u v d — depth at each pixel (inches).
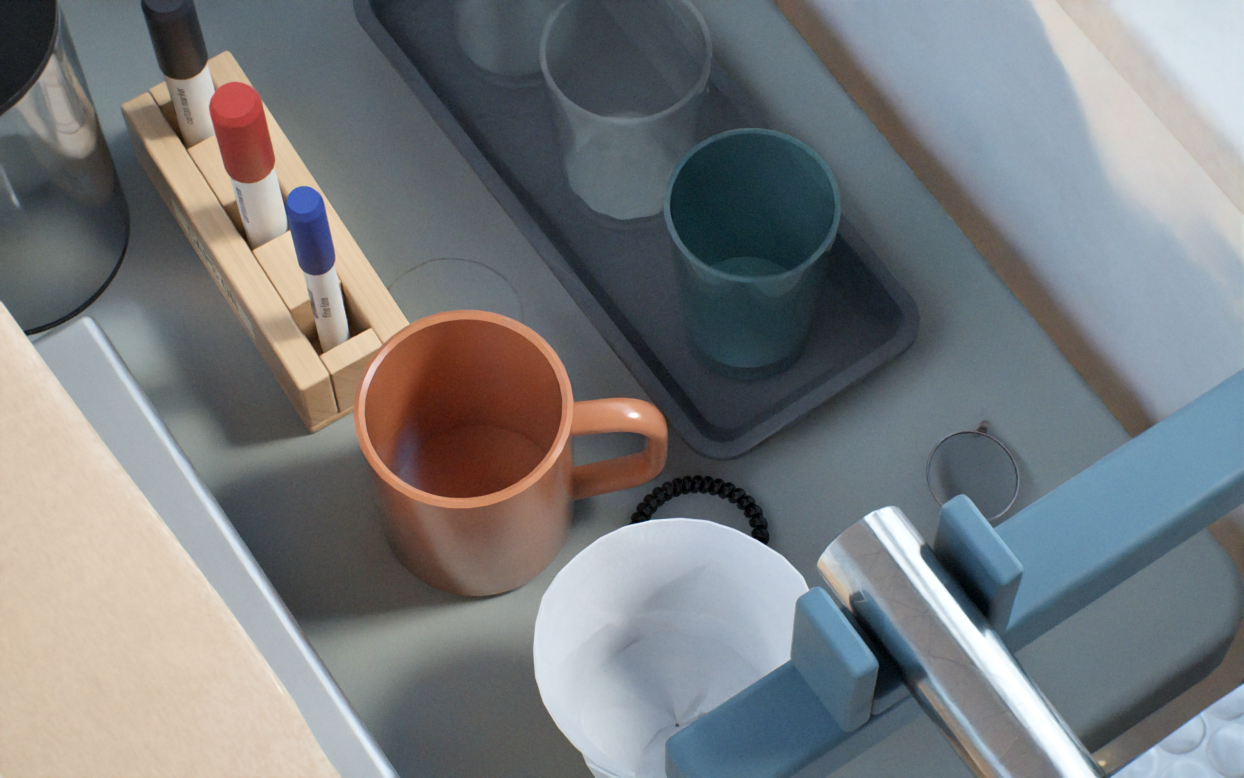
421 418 45.84
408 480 46.32
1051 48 44.57
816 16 52.35
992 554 27.07
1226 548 48.88
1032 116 46.50
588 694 44.87
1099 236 46.69
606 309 47.54
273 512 46.38
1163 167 43.37
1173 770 21.15
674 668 45.08
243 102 43.68
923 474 46.48
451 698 44.98
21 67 42.50
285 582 45.86
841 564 27.23
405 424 45.55
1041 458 46.57
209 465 46.75
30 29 42.78
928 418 46.91
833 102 49.50
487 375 45.14
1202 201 42.84
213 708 34.60
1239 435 29.27
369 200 48.82
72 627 35.05
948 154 50.38
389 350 43.35
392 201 48.81
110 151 49.31
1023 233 49.33
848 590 27.22
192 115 47.04
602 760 41.51
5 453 36.07
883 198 48.68
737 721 28.05
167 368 47.52
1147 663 45.04
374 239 48.50
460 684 45.07
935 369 47.29
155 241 48.55
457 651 45.31
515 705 44.91
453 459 46.47
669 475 46.55
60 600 35.20
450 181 48.95
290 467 46.72
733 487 46.13
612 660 45.10
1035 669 45.03
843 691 27.10
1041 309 50.42
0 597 35.22
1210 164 38.40
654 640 45.24
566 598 42.62
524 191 48.65
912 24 48.75
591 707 44.79
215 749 34.39
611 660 45.10
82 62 50.09
